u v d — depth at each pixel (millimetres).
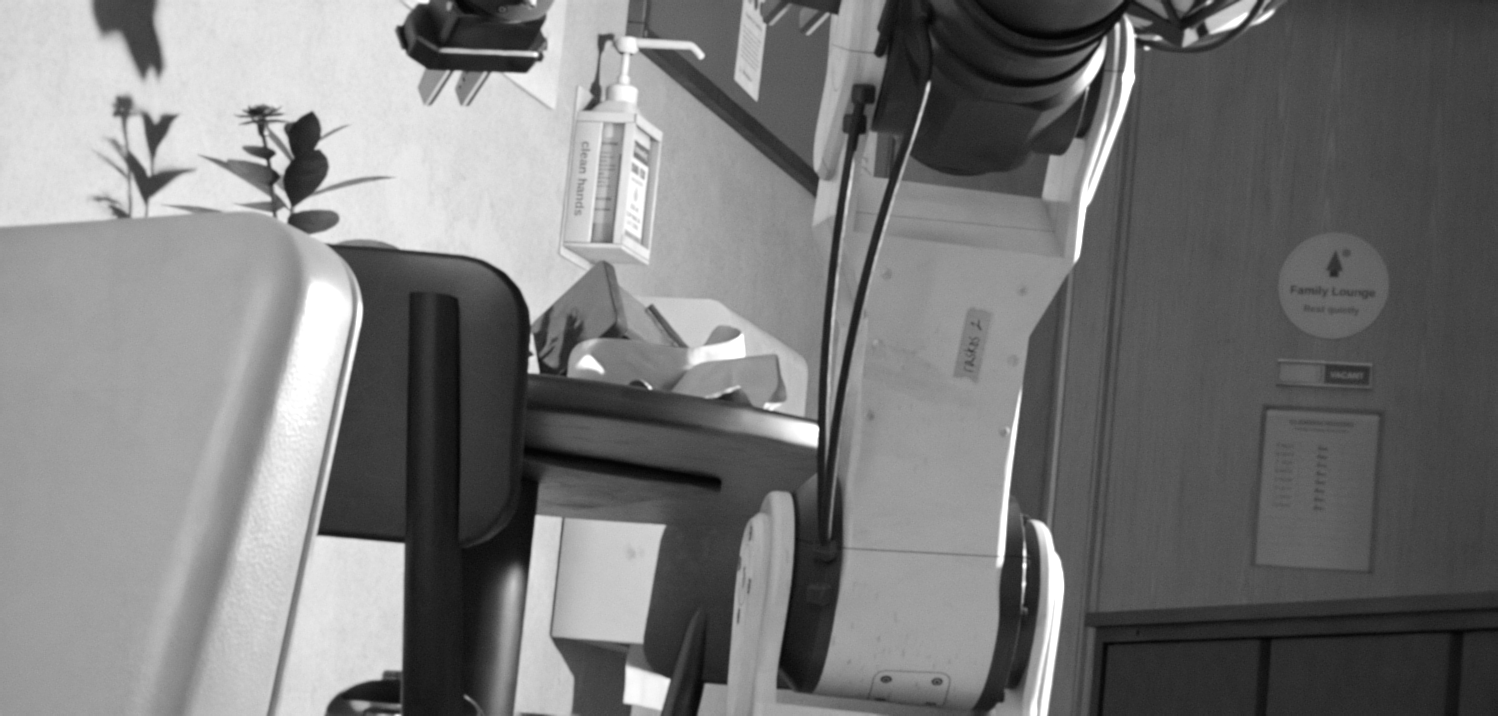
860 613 2019
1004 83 1930
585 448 2351
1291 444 6150
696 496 2586
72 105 2611
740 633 2067
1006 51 1881
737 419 2221
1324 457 6128
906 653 2031
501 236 3495
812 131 4527
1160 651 3617
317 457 1154
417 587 1974
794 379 3935
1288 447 6151
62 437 1118
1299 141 6253
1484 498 6033
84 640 1090
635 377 2466
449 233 3359
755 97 4267
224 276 1129
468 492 1983
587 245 3649
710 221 4169
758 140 4285
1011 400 2041
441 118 3324
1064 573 6152
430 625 1973
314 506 1161
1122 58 1997
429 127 3296
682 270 4073
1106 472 6222
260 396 1115
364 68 3139
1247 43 6317
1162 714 3596
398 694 2261
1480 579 6009
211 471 1104
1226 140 6296
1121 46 1998
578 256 3709
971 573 2029
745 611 2056
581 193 3662
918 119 1906
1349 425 6124
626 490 2504
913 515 2031
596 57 3744
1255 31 6317
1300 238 6220
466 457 1983
